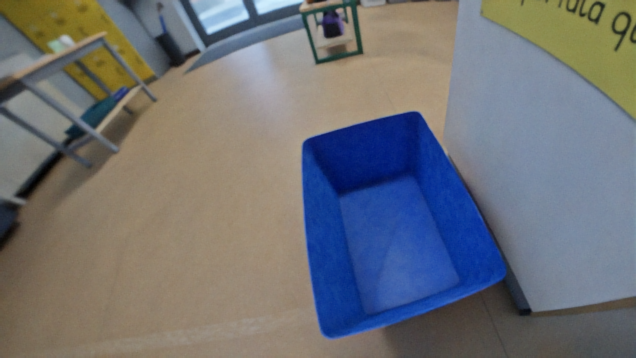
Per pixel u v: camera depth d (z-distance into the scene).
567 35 0.191
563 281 0.320
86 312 0.380
